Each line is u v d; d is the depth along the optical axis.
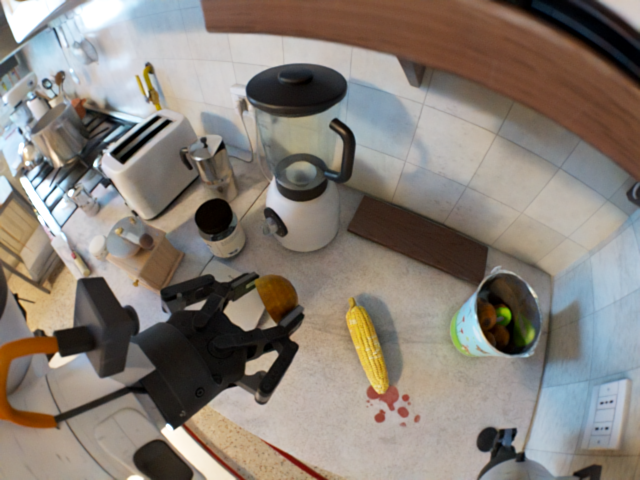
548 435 0.298
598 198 0.344
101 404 0.091
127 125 0.954
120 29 0.564
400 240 0.611
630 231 0.300
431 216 0.654
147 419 0.104
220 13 0.065
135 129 0.590
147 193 0.587
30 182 0.786
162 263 0.532
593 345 0.313
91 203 0.640
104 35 0.607
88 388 0.095
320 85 0.334
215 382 0.162
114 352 0.087
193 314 0.208
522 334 0.398
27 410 0.063
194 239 0.625
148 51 0.611
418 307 0.536
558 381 0.365
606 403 0.199
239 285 0.259
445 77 0.375
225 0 0.060
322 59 0.456
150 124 0.616
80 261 0.556
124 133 0.887
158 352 0.142
